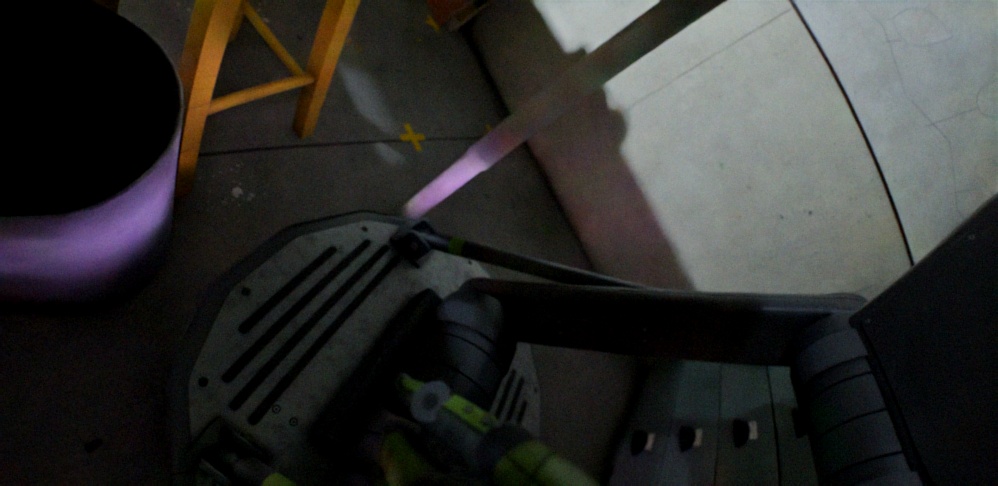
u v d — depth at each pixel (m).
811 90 0.917
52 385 0.264
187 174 0.437
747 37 0.969
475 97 1.292
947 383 0.162
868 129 0.854
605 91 1.242
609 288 0.387
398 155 0.870
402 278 0.453
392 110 0.918
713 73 1.048
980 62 0.643
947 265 0.195
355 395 0.311
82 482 0.255
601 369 1.184
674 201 1.218
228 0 0.284
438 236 0.460
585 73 0.465
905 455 0.166
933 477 0.144
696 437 0.854
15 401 0.247
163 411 0.342
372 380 0.330
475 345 0.361
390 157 0.846
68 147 0.325
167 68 0.274
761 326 0.326
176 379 0.230
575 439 0.932
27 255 0.182
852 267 0.965
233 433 0.220
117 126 0.339
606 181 1.330
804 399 0.274
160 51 0.265
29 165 0.303
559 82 0.489
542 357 0.975
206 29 0.290
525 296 0.407
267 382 0.286
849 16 0.799
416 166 0.904
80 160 0.347
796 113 0.955
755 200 1.080
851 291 0.980
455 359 0.339
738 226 1.127
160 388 0.350
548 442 0.850
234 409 0.255
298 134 0.664
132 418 0.309
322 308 0.356
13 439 0.241
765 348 0.341
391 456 0.112
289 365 0.308
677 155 1.173
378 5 1.057
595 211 1.385
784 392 0.825
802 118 0.950
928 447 0.154
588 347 0.424
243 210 0.534
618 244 1.370
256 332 0.297
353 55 0.882
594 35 1.207
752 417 0.811
